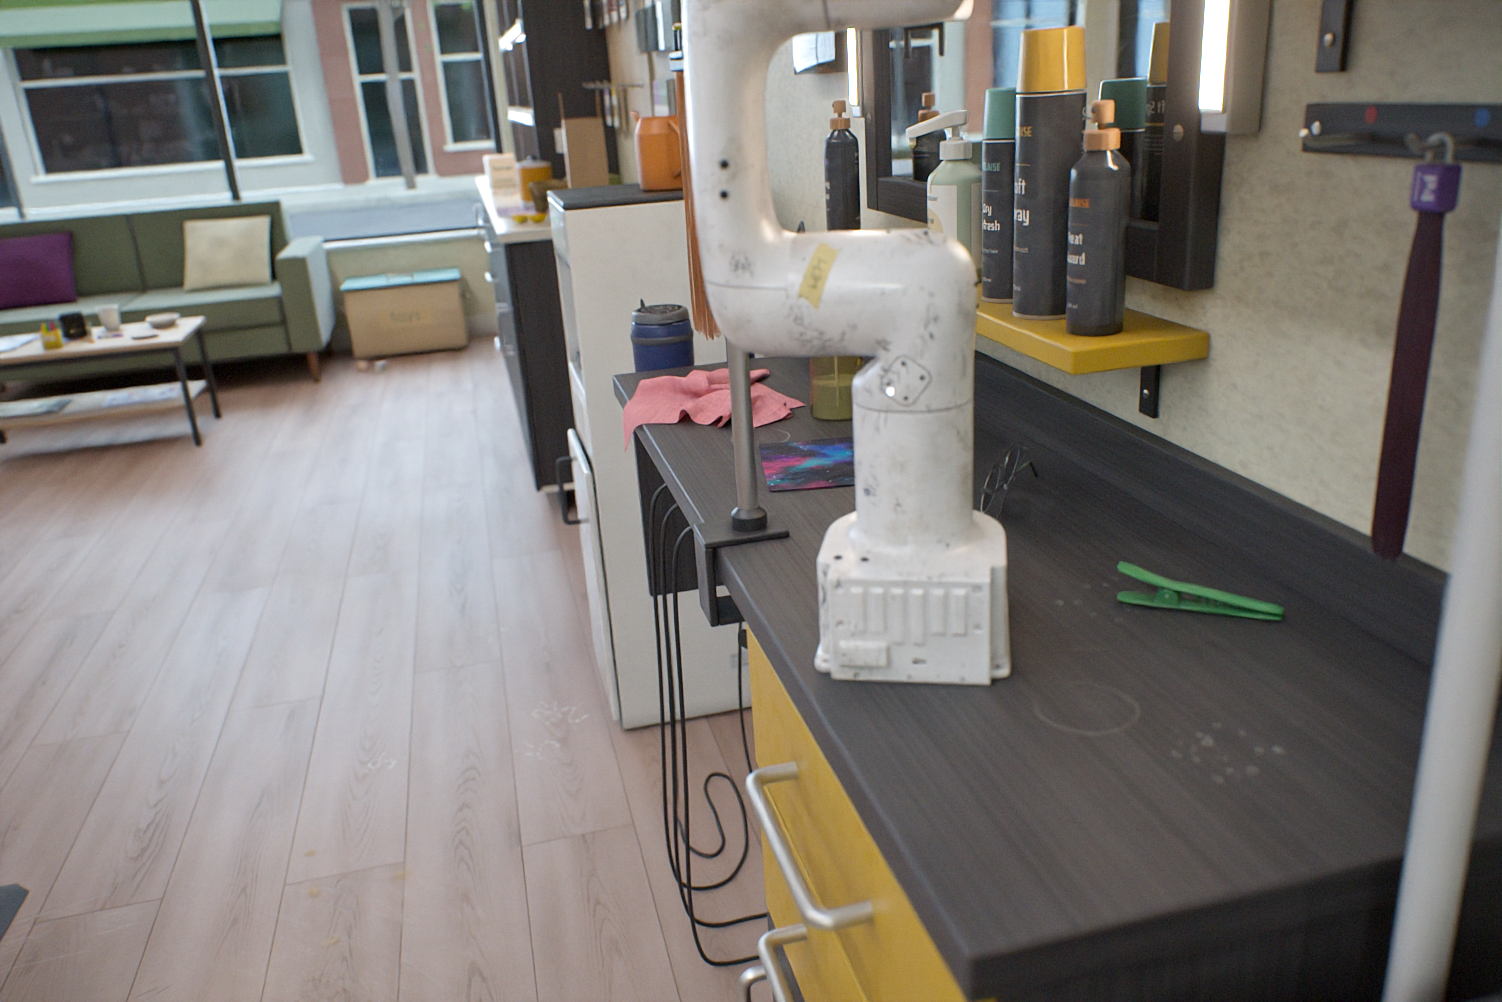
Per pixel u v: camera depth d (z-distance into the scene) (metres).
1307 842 0.592
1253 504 0.892
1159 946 0.559
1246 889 0.563
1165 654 0.785
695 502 1.129
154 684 2.688
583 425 2.218
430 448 4.358
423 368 5.663
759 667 0.920
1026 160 0.989
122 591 3.231
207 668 2.748
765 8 0.684
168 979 1.765
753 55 0.704
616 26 3.667
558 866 1.961
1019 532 1.004
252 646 2.845
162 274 5.726
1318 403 0.836
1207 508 0.951
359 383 5.448
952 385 0.744
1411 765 0.648
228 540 3.562
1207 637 0.804
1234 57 0.828
